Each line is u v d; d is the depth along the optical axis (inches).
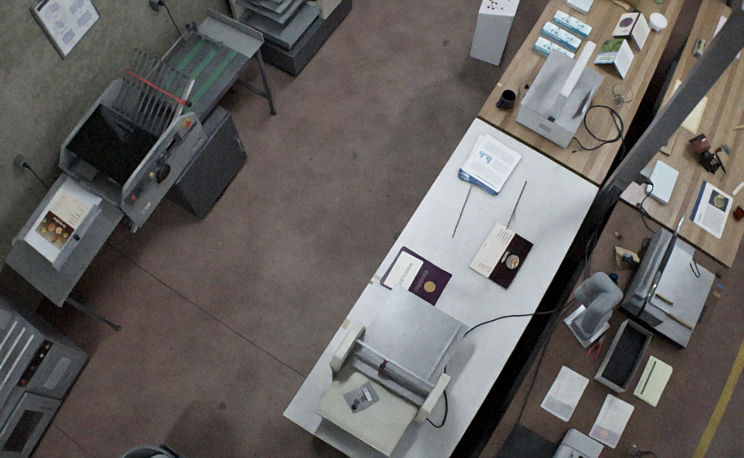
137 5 134.82
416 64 182.61
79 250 127.72
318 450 150.71
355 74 181.63
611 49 140.72
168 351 158.00
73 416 152.56
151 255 165.68
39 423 142.68
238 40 146.70
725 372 154.69
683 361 121.01
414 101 178.82
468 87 180.24
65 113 133.18
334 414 114.46
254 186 171.31
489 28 168.10
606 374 118.96
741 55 144.23
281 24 168.76
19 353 126.05
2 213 129.74
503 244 128.27
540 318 160.11
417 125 176.51
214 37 147.12
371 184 171.25
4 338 127.01
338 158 173.59
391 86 180.34
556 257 127.96
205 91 142.11
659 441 149.76
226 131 150.15
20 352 126.12
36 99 121.68
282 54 171.37
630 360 119.69
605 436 116.83
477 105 178.44
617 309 123.39
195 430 152.02
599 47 143.65
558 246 128.66
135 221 135.05
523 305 125.05
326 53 183.94
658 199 131.20
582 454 110.95
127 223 168.45
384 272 127.27
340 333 123.68
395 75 181.46
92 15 122.37
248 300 161.99
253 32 144.67
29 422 146.84
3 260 137.95
